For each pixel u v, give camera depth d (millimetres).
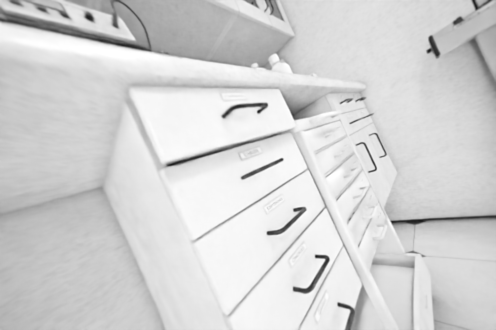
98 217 615
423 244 956
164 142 246
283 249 353
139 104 241
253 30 1076
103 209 629
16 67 175
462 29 765
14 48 171
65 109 240
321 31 1175
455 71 889
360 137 875
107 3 671
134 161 322
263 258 317
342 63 1150
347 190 582
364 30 1044
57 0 511
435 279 766
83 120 273
